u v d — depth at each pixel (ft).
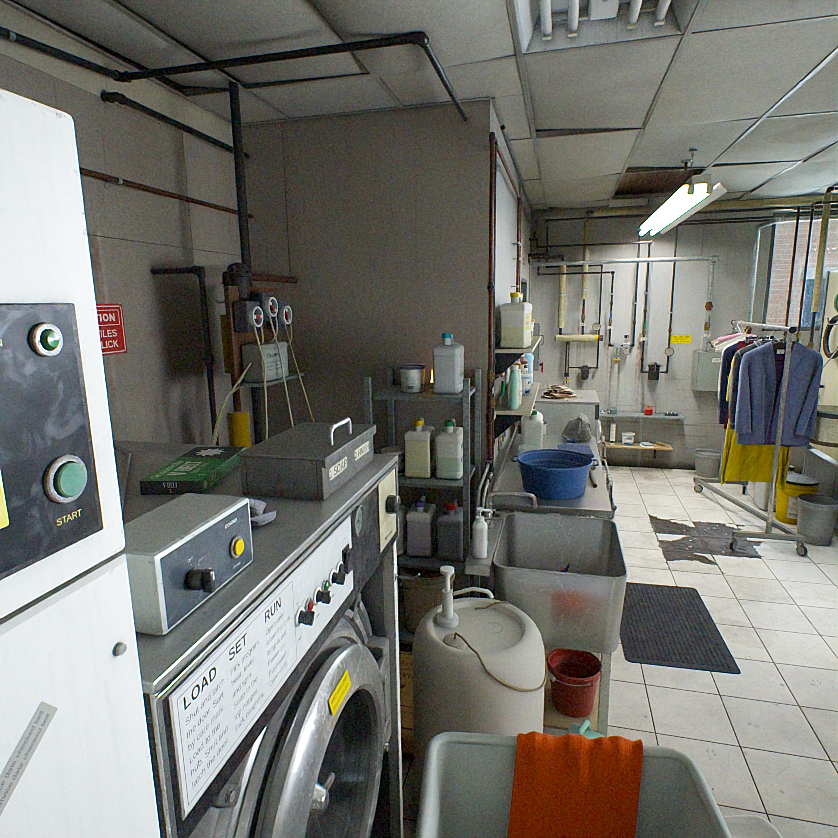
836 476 14.770
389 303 10.024
